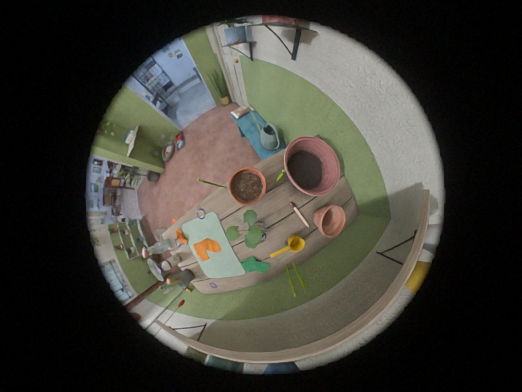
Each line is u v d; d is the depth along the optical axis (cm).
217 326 13.9
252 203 27.9
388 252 12.0
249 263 37.0
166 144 119.7
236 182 30.7
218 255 38.4
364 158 25.2
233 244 39.1
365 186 30.7
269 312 19.6
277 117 64.9
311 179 37.8
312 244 38.9
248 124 84.7
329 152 30.8
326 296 16.7
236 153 128.2
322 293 18.7
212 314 21.1
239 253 38.9
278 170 40.2
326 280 22.8
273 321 15.1
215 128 130.4
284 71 24.2
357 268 18.1
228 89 100.7
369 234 25.2
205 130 130.5
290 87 31.8
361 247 23.9
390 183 17.1
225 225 39.4
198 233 38.8
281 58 17.1
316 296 18.8
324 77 15.2
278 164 40.3
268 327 13.0
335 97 19.3
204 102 134.4
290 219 39.5
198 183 126.8
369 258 17.2
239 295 33.8
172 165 128.4
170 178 127.5
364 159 25.5
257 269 38.0
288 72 23.5
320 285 22.3
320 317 10.7
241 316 19.8
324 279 23.8
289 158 37.5
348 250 28.0
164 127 94.7
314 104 30.3
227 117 131.3
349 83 10.4
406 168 8.8
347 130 25.6
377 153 18.4
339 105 20.7
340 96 17.3
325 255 35.1
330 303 13.5
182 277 29.9
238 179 30.7
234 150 128.4
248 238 21.0
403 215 12.6
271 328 12.4
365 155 24.1
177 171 127.8
